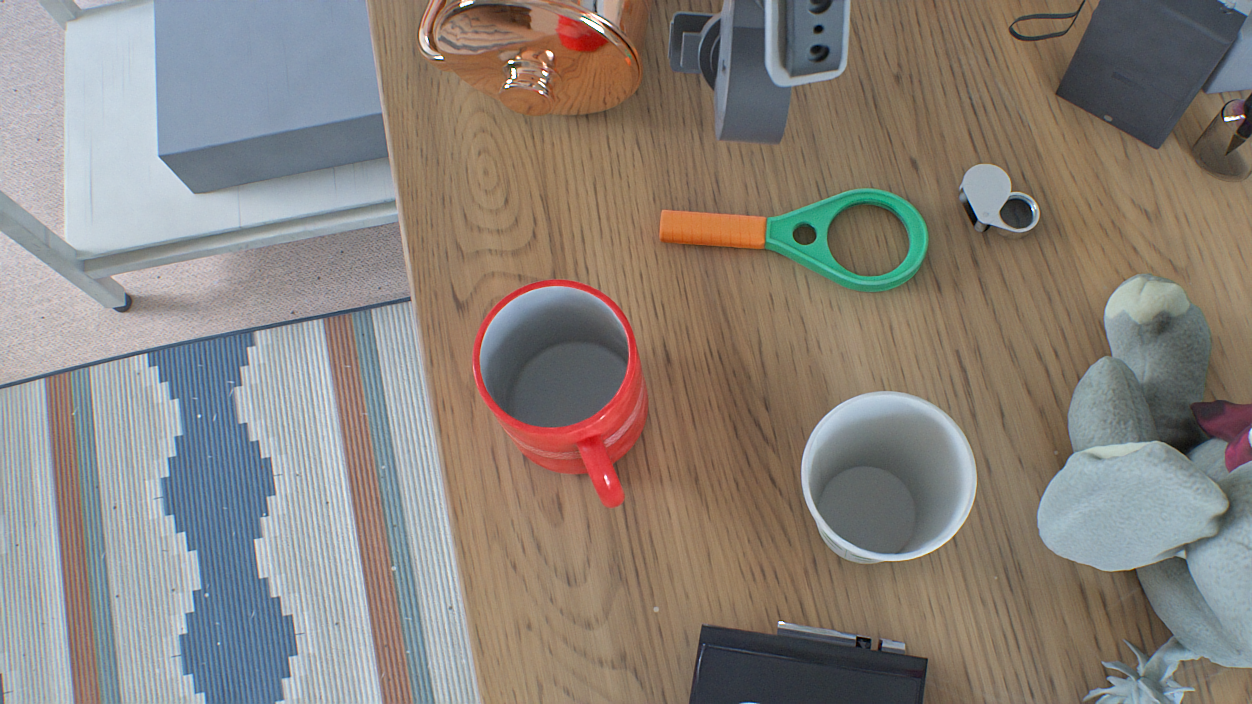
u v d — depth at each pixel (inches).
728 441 27.61
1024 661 26.02
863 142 29.53
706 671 25.04
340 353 59.63
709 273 28.74
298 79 53.01
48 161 63.54
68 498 58.11
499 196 29.49
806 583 26.67
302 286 60.90
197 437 58.71
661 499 27.30
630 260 28.90
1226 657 24.67
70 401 59.50
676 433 27.71
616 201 29.34
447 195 29.56
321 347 59.75
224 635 56.01
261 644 55.84
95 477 58.35
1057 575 26.50
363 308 60.18
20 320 61.04
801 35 13.16
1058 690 25.82
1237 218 28.64
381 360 59.45
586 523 27.22
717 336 28.30
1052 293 28.29
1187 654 25.44
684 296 28.60
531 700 26.20
